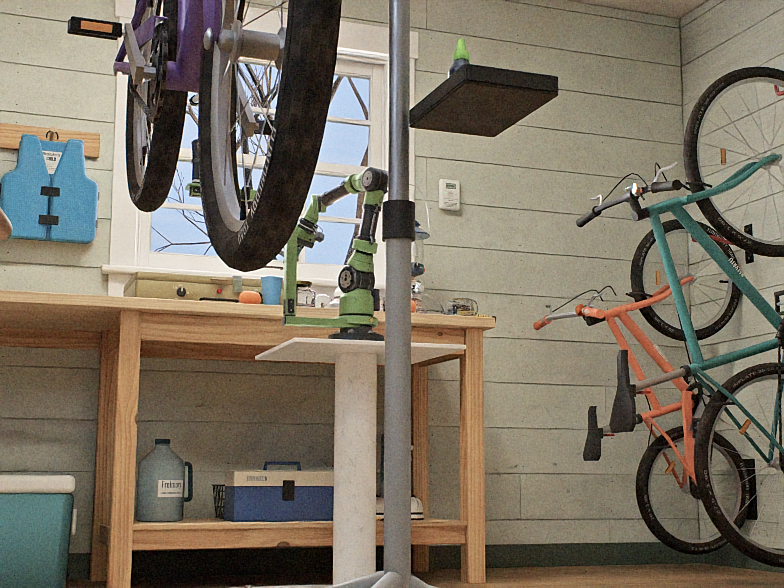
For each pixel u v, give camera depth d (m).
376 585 1.649
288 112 1.045
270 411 4.292
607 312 4.483
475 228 4.707
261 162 4.472
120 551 3.437
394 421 1.733
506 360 4.667
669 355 4.943
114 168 4.204
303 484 3.803
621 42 5.097
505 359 4.666
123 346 3.529
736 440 4.666
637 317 4.915
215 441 4.203
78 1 4.268
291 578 3.999
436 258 4.625
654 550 4.757
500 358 4.659
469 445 3.884
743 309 4.670
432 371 4.546
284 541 3.634
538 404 4.688
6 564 3.441
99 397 3.987
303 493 3.798
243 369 4.279
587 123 4.972
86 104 4.222
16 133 4.098
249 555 4.169
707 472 3.750
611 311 4.487
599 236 4.909
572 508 4.672
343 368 3.379
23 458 3.964
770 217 4.545
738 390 3.846
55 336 4.019
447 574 4.184
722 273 4.672
